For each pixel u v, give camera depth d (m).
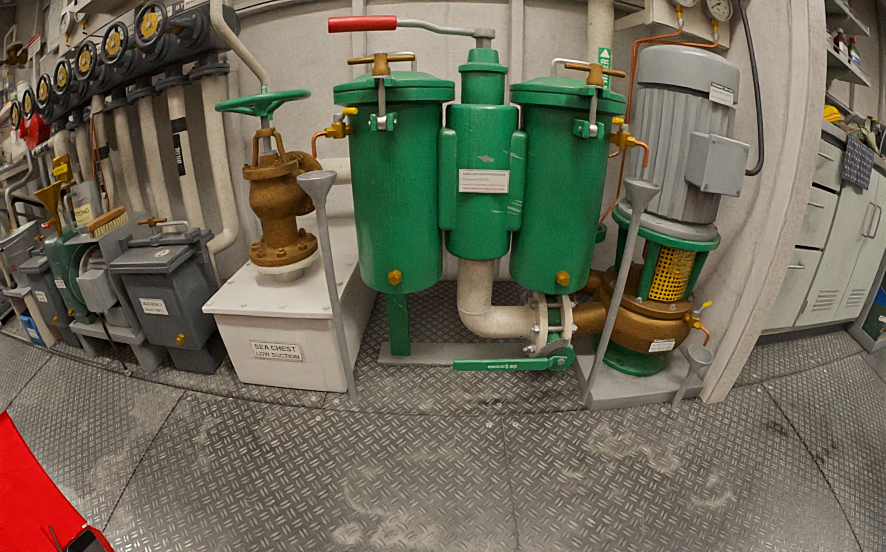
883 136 0.664
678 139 0.625
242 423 0.811
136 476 0.586
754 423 0.732
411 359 1.060
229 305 0.805
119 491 0.529
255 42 1.036
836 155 0.601
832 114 0.546
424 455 0.770
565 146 0.620
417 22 0.554
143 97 0.816
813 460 0.544
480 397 0.938
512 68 1.051
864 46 0.661
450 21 1.030
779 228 0.572
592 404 0.857
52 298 0.798
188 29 0.661
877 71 0.699
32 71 0.838
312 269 0.983
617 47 1.039
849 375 0.770
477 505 0.652
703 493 0.590
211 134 0.920
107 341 1.021
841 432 0.574
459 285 0.867
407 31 1.049
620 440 0.775
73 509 0.306
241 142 1.209
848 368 0.804
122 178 1.262
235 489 0.634
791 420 0.697
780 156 0.544
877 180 0.599
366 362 1.061
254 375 0.920
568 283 0.733
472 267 0.810
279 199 0.790
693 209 0.667
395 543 0.572
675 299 0.805
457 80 1.136
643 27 0.986
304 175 0.645
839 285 0.833
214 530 0.530
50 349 0.922
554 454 0.760
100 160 0.858
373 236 0.721
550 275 0.753
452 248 0.780
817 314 0.900
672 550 0.489
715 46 0.612
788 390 0.807
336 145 1.250
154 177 0.978
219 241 1.046
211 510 0.571
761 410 0.766
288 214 0.836
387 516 0.626
